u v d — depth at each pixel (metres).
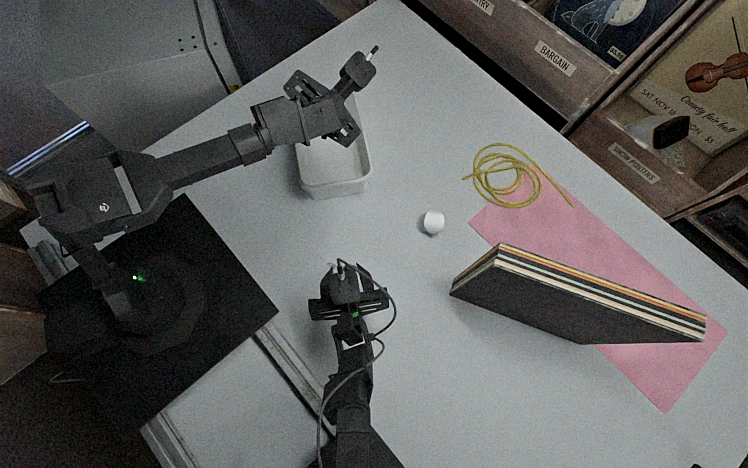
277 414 0.758
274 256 0.866
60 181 0.407
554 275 0.541
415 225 0.900
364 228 0.894
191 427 0.746
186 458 0.699
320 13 2.116
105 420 1.416
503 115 1.011
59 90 0.911
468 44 1.751
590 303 0.541
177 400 0.761
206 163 0.463
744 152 1.228
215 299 0.784
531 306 0.673
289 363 0.759
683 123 1.289
